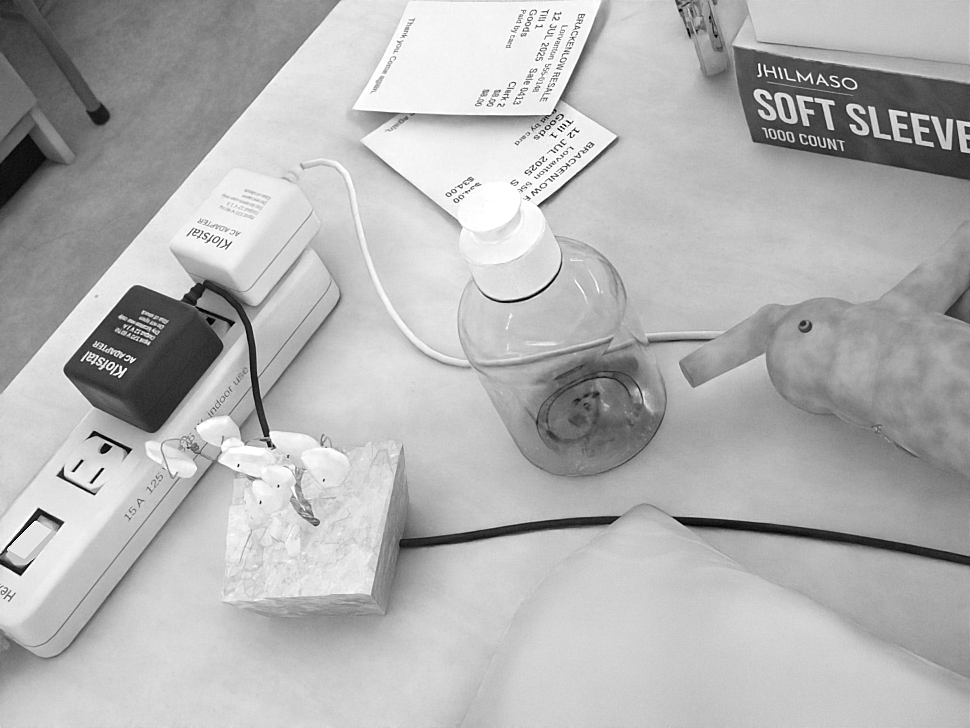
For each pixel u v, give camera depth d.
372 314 0.724
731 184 0.700
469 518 0.638
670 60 0.761
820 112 0.671
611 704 0.497
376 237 0.753
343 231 0.763
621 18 0.790
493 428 0.662
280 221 0.692
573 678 0.500
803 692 0.470
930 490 0.579
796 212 0.678
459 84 0.793
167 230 0.806
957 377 0.543
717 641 0.488
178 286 0.778
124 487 0.664
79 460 0.681
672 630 0.501
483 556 0.625
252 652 0.633
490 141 0.767
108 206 2.309
